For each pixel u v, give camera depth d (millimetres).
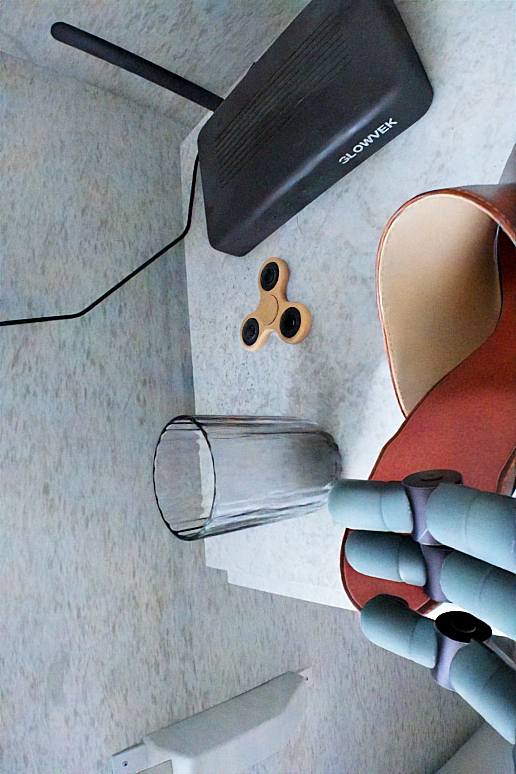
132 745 391
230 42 483
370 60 224
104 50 290
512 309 188
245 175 308
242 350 358
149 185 546
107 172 510
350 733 573
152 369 497
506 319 186
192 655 454
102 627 402
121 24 441
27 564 373
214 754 369
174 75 324
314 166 261
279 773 486
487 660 90
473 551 83
